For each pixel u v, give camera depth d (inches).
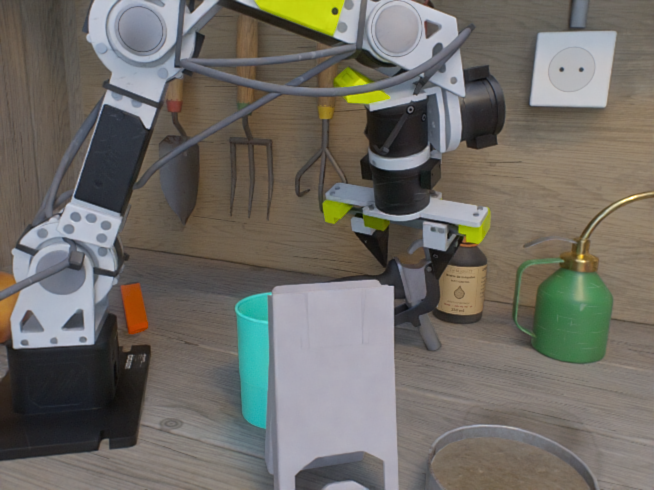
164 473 17.05
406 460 17.97
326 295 15.00
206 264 38.05
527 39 29.14
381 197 21.86
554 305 24.91
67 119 41.60
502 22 29.41
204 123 37.28
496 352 25.91
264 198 36.78
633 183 28.72
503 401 21.69
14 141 37.92
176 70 18.06
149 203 40.33
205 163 37.90
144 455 17.87
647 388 23.05
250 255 38.09
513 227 31.34
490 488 15.34
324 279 35.60
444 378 23.34
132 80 17.88
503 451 16.98
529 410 21.12
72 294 18.66
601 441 19.33
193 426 19.48
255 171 36.62
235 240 38.29
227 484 16.64
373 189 22.43
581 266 24.69
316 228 35.84
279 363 14.70
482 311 30.93
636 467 18.01
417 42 18.85
